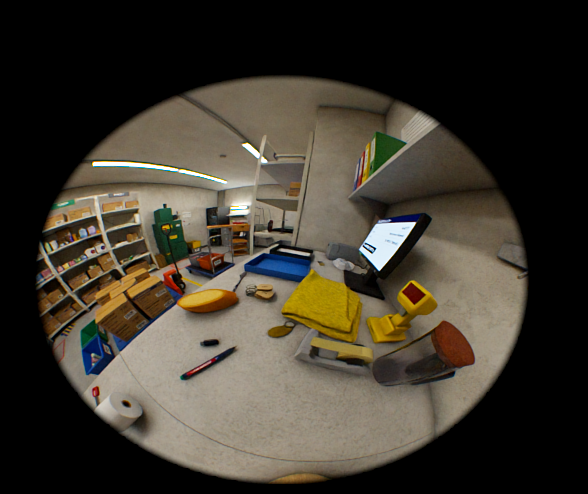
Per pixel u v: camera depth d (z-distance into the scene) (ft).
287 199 2.346
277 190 8.270
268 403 0.278
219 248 11.454
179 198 5.799
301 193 2.135
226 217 10.832
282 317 0.857
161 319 0.590
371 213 1.872
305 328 0.774
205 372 0.374
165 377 0.247
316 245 2.855
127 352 0.231
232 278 1.285
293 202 2.678
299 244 2.975
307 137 1.426
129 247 3.780
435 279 0.526
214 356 0.483
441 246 0.445
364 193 1.224
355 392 0.304
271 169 2.040
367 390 0.296
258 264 1.681
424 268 0.682
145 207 3.585
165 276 3.634
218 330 0.661
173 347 0.440
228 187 8.364
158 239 5.592
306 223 2.566
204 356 0.463
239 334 0.667
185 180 4.431
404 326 0.553
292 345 0.637
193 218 8.491
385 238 0.901
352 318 0.777
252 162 3.689
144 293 2.073
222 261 6.482
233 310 0.857
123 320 1.295
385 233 0.930
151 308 2.333
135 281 2.304
